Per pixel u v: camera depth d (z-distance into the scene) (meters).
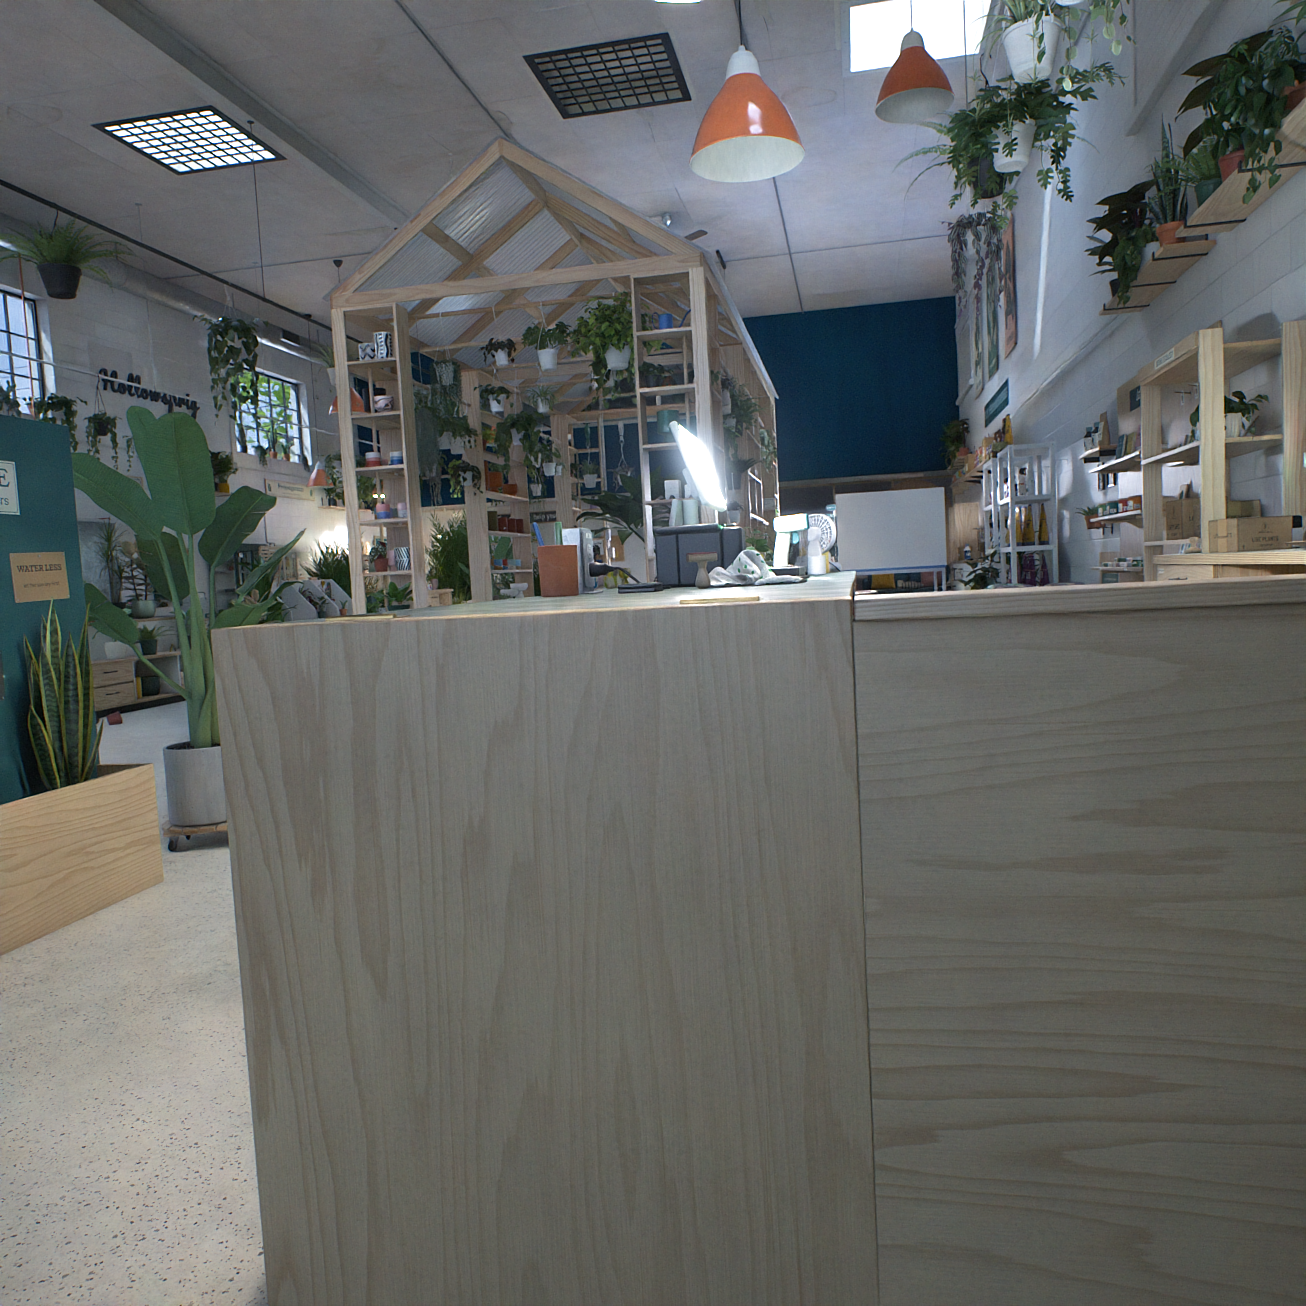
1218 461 4.183
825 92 9.562
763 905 0.967
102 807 3.166
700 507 6.926
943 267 15.511
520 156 6.386
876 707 0.932
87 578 12.237
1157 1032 0.906
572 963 1.010
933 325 17.337
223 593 15.145
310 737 1.047
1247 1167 0.900
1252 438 4.172
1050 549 8.833
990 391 13.399
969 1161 0.948
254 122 9.020
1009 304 11.369
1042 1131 0.933
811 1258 0.986
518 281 6.452
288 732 1.051
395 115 9.556
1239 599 0.847
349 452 6.770
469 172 6.458
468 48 8.432
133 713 8.694
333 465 15.336
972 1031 0.938
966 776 0.921
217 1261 1.448
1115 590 0.865
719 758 0.964
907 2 9.091
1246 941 0.886
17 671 3.118
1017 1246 0.946
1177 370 4.629
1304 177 4.064
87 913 3.088
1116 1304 0.932
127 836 3.268
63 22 7.741
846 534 11.773
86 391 12.645
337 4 7.699
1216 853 0.885
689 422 6.469
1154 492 5.051
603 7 7.934
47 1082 2.022
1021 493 9.254
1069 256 8.370
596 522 19.993
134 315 13.550
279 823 1.061
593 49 8.537
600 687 0.982
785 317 17.807
